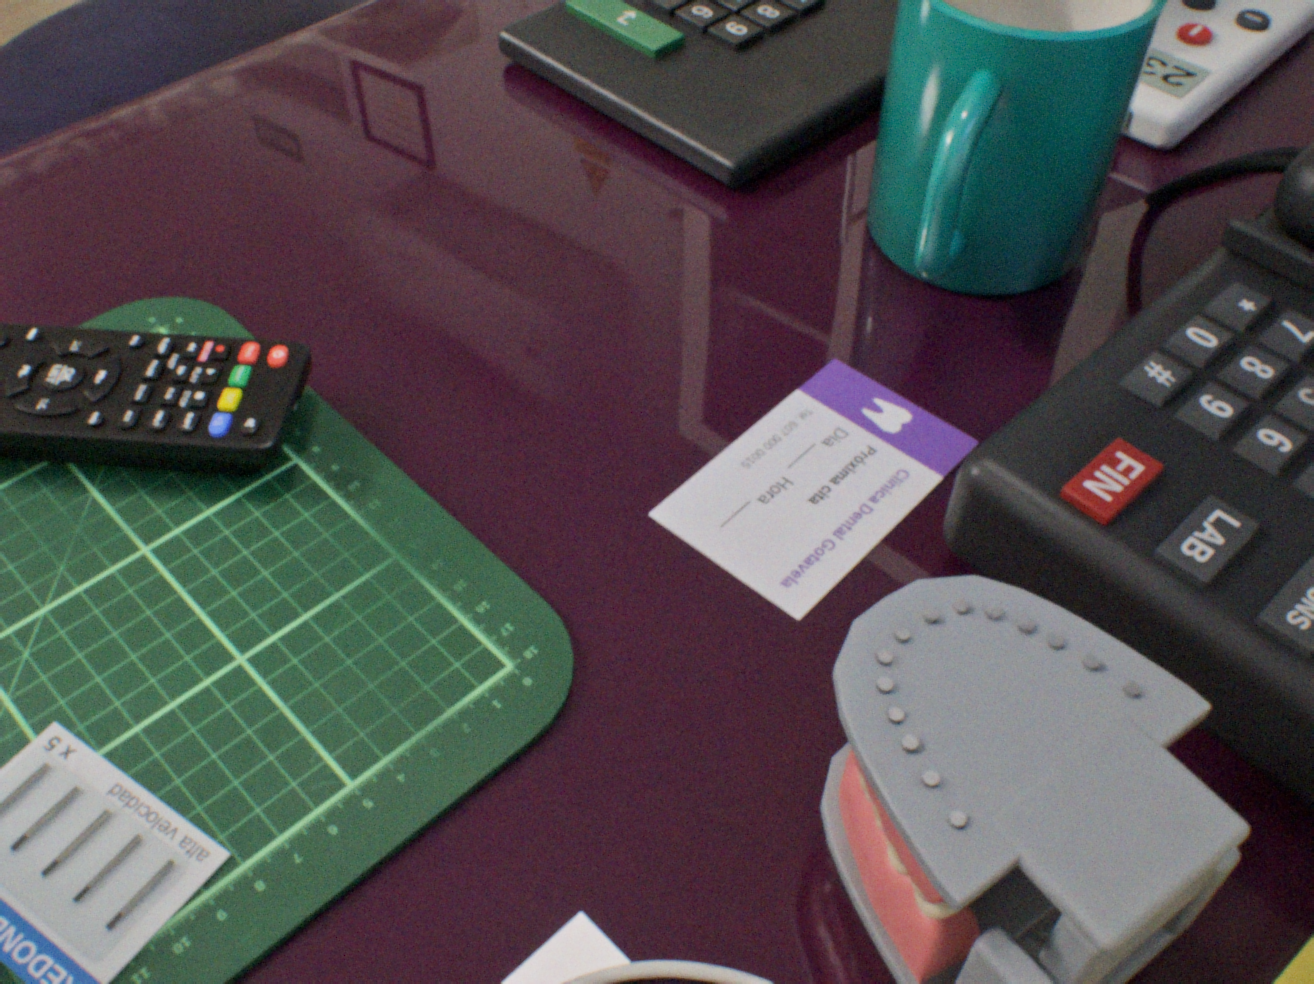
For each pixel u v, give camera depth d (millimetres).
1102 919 233
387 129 502
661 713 327
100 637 338
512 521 369
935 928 268
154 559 355
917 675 268
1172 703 264
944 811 247
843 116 497
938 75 387
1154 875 239
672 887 296
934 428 395
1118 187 480
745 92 495
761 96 494
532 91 521
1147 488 325
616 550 362
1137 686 265
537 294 436
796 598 351
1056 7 430
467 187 477
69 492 372
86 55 901
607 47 517
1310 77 533
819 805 310
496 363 413
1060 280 443
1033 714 262
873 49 518
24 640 337
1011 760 255
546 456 386
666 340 421
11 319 426
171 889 291
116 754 315
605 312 430
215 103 513
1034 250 421
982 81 371
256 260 447
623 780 314
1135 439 337
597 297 435
